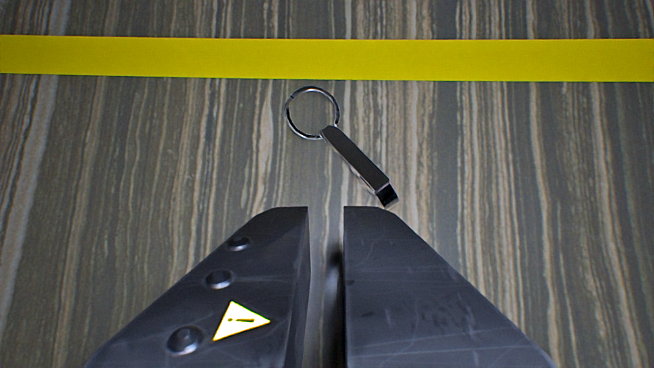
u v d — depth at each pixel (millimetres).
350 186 234
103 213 239
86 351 220
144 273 229
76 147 251
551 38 249
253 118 248
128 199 240
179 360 69
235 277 90
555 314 210
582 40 248
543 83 242
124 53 265
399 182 233
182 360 69
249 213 234
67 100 259
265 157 242
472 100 243
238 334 73
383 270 90
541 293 213
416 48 253
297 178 237
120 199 241
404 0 263
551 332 208
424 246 99
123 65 263
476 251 221
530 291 214
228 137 246
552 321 210
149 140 249
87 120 255
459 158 234
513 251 219
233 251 99
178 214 236
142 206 239
